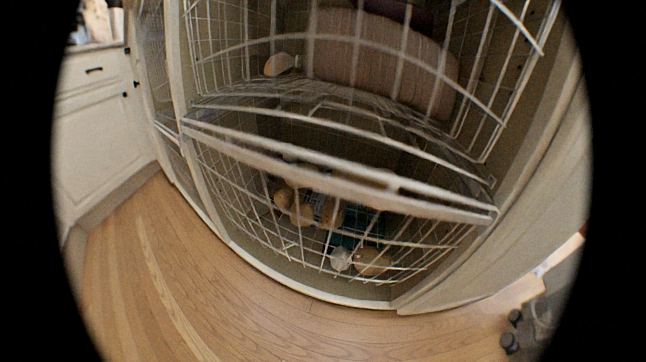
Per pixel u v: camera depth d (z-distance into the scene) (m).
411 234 0.302
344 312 0.343
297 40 0.448
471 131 0.133
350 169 0.098
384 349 0.221
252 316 0.281
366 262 0.260
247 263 0.428
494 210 0.063
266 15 0.285
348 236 0.448
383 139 0.117
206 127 0.129
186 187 0.451
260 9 0.277
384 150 0.542
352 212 0.507
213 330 0.189
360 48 0.156
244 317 0.268
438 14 0.181
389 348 0.219
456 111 0.177
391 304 0.258
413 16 0.120
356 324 0.305
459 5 0.105
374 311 0.336
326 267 0.363
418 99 0.160
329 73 0.183
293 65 0.314
